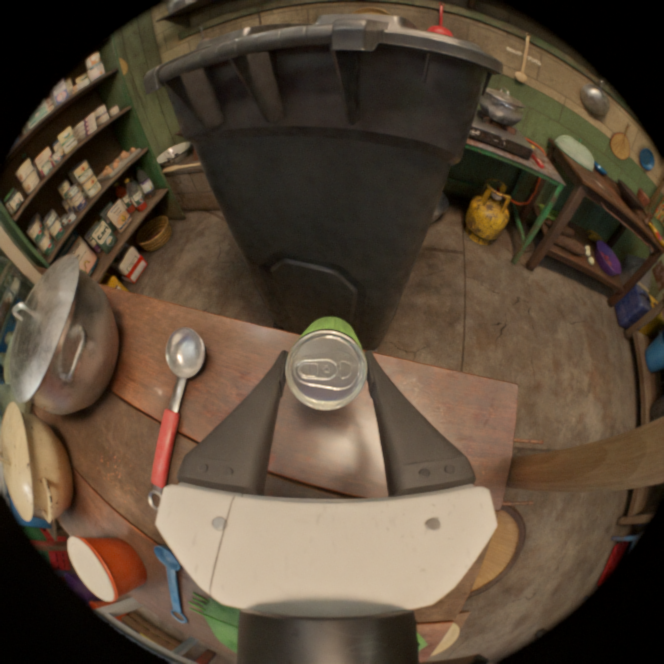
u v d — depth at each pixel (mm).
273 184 493
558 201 1339
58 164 547
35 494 127
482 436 284
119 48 440
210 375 334
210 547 62
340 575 58
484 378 317
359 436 296
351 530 74
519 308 1309
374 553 65
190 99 259
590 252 1225
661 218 651
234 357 345
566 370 1123
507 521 533
